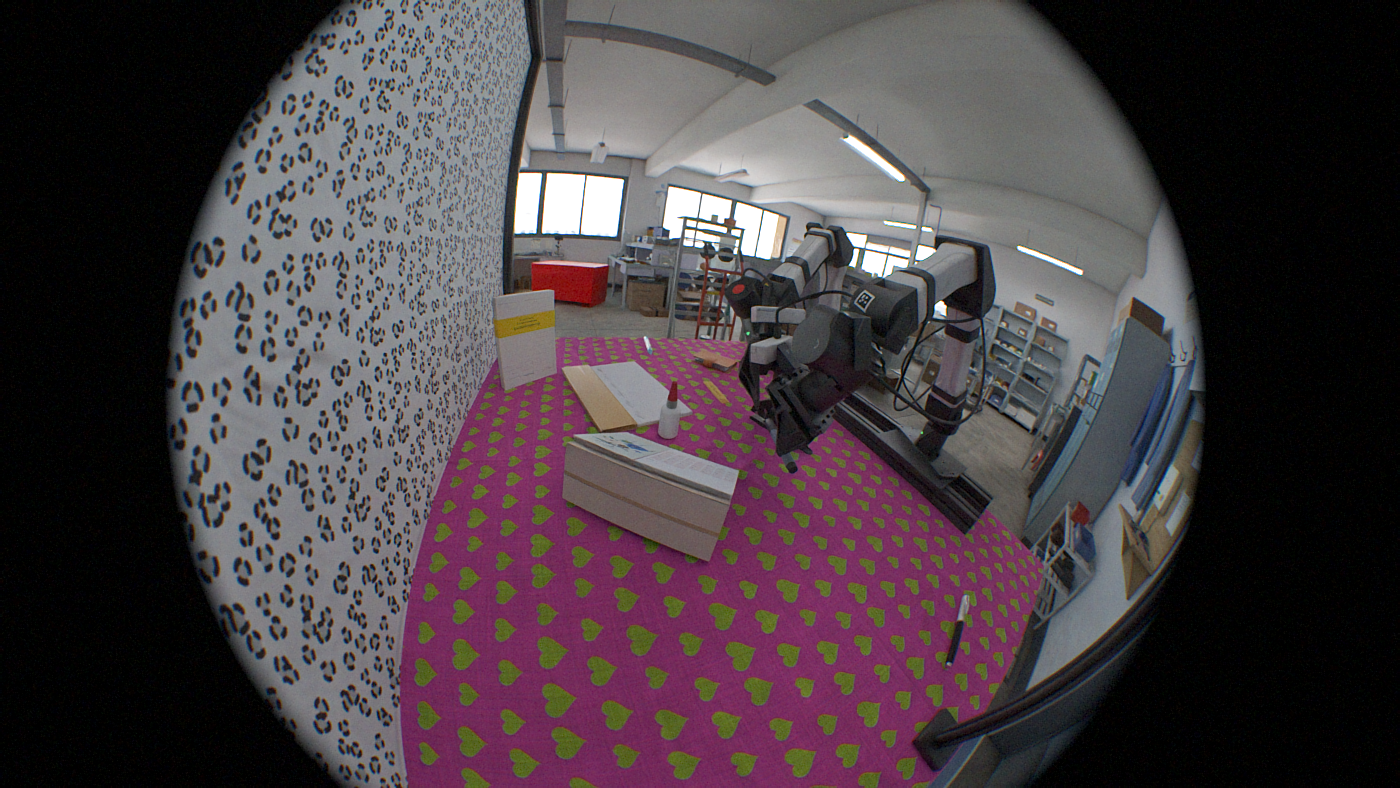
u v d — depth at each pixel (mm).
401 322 254
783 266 588
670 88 2397
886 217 5694
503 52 275
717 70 1913
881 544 372
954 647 190
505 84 369
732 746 144
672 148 4058
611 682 192
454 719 107
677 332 4079
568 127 3624
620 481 341
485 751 93
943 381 447
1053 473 1192
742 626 262
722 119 2563
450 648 168
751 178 5970
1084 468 736
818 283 2885
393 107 110
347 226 123
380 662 100
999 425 3137
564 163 5133
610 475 344
